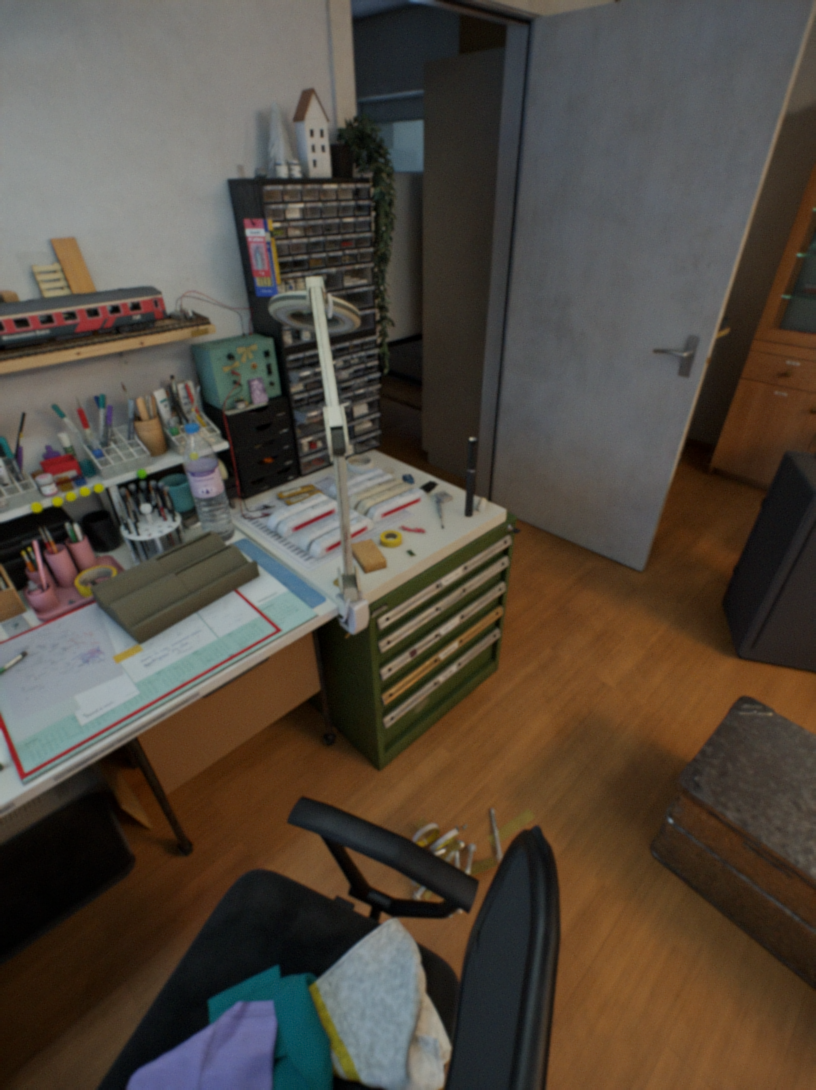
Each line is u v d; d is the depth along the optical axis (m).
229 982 0.877
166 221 1.360
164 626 1.191
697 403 3.254
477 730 1.842
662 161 1.817
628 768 1.721
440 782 1.686
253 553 1.456
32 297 1.234
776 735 1.416
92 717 1.005
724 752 1.375
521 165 2.187
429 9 3.308
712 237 1.811
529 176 2.139
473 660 1.920
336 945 0.915
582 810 1.608
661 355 2.082
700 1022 1.205
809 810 1.249
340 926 0.939
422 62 3.481
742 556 2.174
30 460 1.363
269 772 1.718
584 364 2.313
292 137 1.491
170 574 1.273
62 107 1.140
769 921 1.278
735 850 1.271
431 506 1.637
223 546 1.368
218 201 1.425
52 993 1.256
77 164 1.194
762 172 1.655
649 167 1.850
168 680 1.078
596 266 2.108
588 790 1.660
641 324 2.085
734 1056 1.158
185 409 1.532
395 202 2.832
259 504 1.651
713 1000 1.237
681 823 1.369
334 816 0.916
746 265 3.103
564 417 2.490
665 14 1.654
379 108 3.945
